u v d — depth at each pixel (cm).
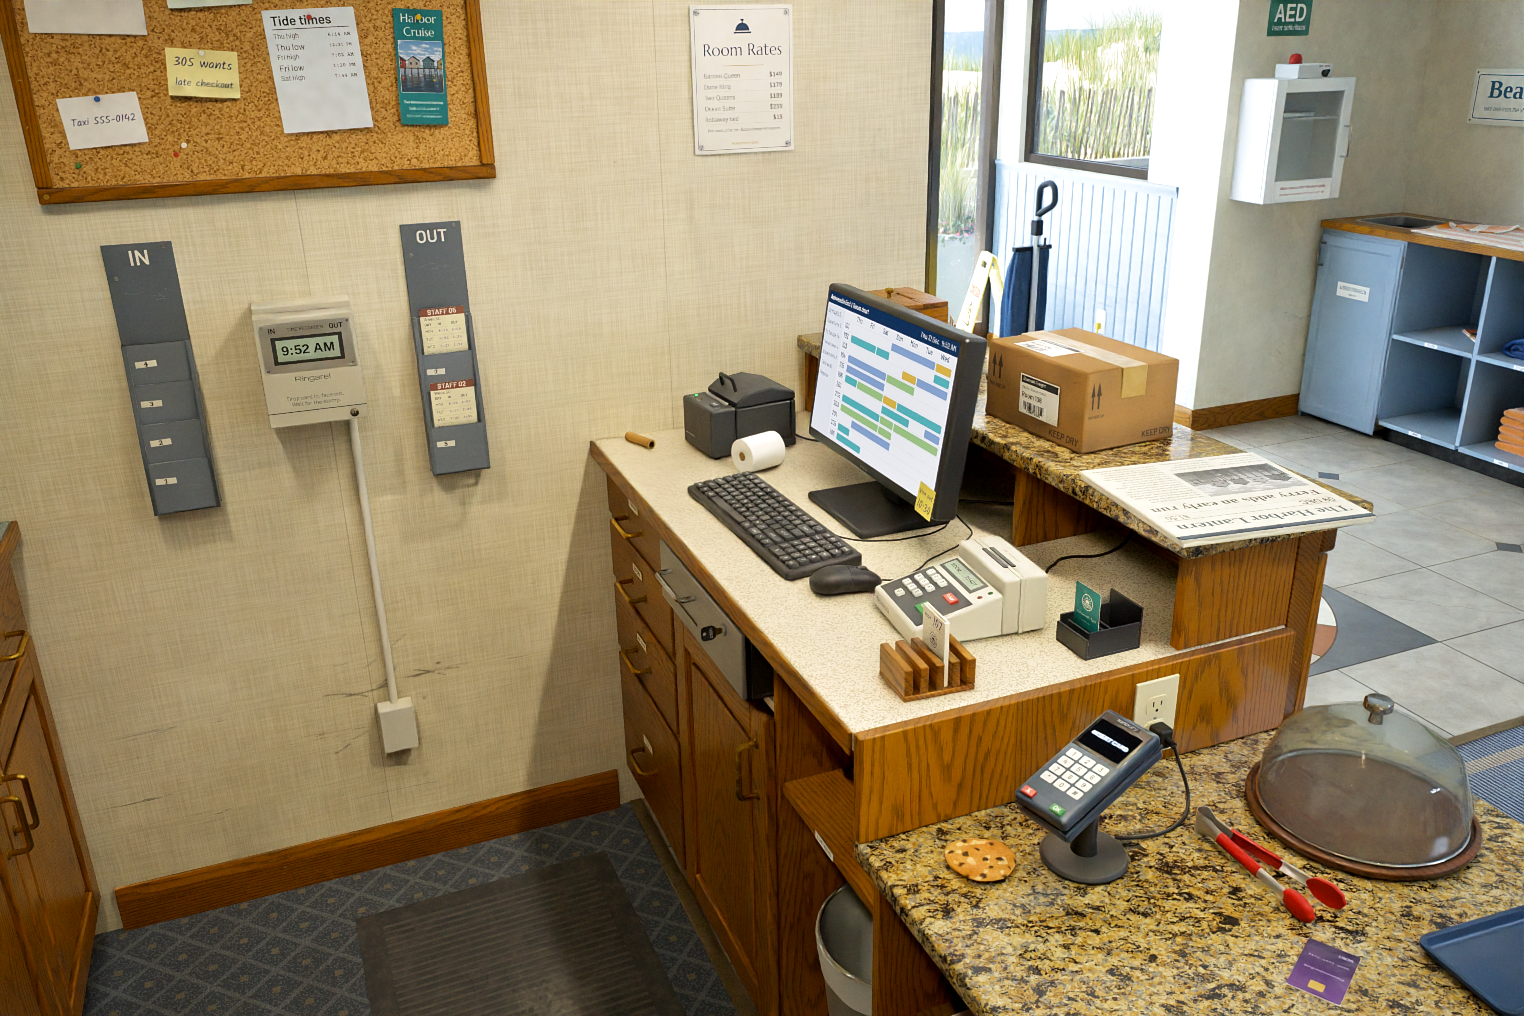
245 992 232.6
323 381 218.8
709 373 259.9
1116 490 168.9
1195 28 504.0
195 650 237.3
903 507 211.4
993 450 196.0
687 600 199.3
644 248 245.4
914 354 194.3
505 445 247.8
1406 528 435.7
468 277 233.9
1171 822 153.8
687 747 228.0
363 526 242.0
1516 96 489.0
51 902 207.0
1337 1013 123.7
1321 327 541.4
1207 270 518.8
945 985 167.6
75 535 222.0
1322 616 372.2
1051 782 141.1
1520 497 462.0
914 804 151.7
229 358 222.2
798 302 262.5
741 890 210.4
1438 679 335.4
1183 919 137.1
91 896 234.9
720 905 228.0
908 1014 166.7
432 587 251.8
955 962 131.4
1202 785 161.1
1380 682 334.4
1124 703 160.2
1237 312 532.3
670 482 229.3
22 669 211.5
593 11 226.7
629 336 250.3
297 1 206.5
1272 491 167.5
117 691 234.1
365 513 239.3
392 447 239.0
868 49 249.7
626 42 230.8
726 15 235.9
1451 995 125.7
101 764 237.5
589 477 257.2
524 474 251.4
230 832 252.4
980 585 169.3
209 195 212.2
